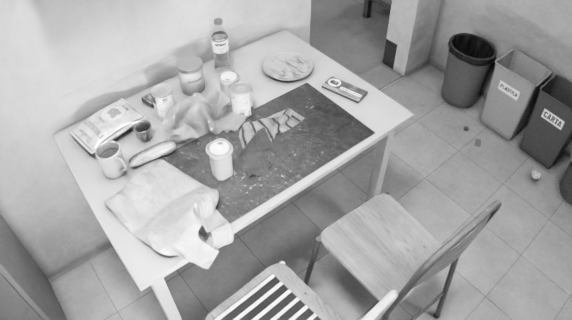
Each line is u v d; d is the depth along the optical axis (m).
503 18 2.486
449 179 2.368
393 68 3.065
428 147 2.538
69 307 1.820
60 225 1.797
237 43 1.896
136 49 1.584
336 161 1.437
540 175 2.340
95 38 1.444
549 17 2.227
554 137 2.278
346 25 3.485
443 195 2.291
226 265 2.005
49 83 1.417
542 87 2.234
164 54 1.682
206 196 1.247
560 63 2.302
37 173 1.579
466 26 2.741
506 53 2.457
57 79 1.430
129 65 1.603
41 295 1.502
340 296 1.900
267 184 1.365
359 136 1.513
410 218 1.631
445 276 1.957
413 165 2.439
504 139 2.593
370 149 2.523
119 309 1.831
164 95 1.511
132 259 1.177
